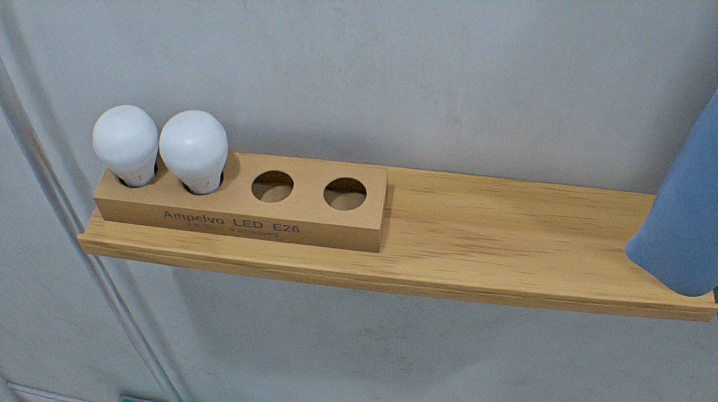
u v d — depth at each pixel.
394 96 0.599
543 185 0.656
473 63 0.556
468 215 0.634
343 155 0.671
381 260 0.604
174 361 1.163
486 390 1.071
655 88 0.544
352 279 0.593
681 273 0.551
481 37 0.534
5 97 0.564
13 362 1.352
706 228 0.502
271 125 0.651
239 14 0.549
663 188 0.538
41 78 0.638
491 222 0.628
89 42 0.593
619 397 1.040
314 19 0.543
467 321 0.897
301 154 0.678
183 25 0.565
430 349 0.977
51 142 0.719
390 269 0.598
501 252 0.608
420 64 0.566
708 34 0.490
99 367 1.261
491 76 0.564
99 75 0.626
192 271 0.896
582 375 0.988
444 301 0.864
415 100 0.599
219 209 0.594
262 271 0.603
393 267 0.599
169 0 0.545
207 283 0.916
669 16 0.485
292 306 0.931
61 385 1.408
